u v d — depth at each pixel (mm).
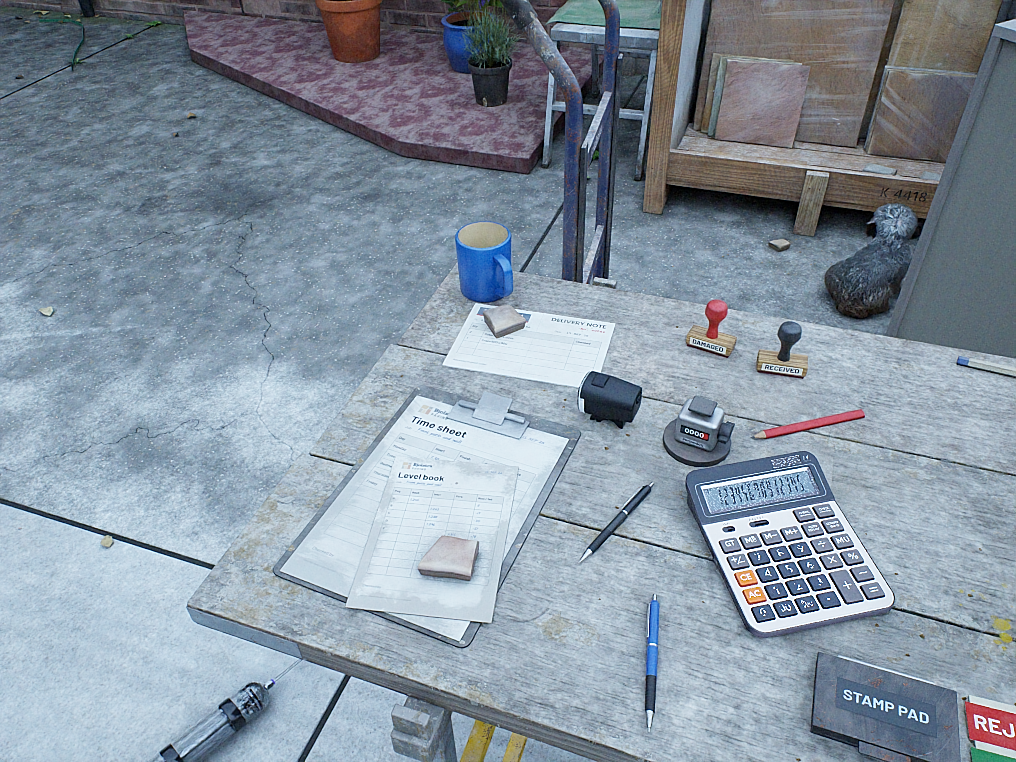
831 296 2530
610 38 1552
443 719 777
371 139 3466
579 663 765
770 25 2915
